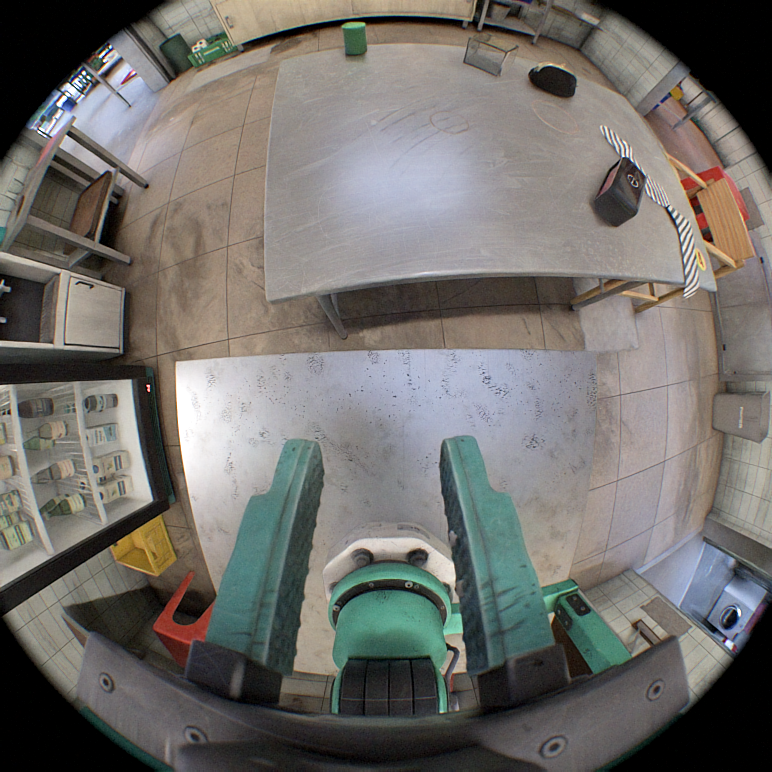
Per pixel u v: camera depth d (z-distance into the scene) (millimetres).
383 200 333
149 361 1077
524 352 351
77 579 619
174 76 944
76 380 588
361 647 197
